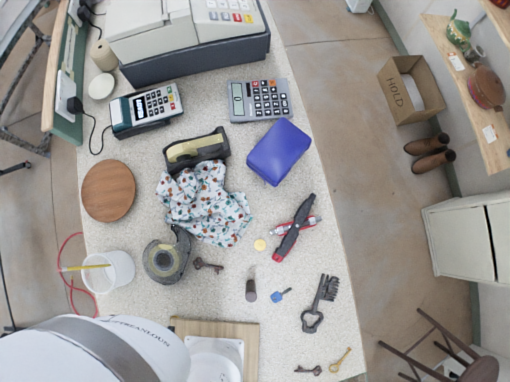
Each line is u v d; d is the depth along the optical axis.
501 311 1.088
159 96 0.585
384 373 1.306
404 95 1.428
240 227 0.557
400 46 1.676
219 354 0.438
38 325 0.072
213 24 0.483
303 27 1.735
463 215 1.102
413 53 1.572
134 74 0.560
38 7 0.956
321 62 1.679
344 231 1.476
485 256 0.959
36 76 1.658
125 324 0.117
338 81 1.654
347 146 1.570
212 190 0.568
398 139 1.586
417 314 1.379
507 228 0.816
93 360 0.064
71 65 0.568
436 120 1.538
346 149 1.566
